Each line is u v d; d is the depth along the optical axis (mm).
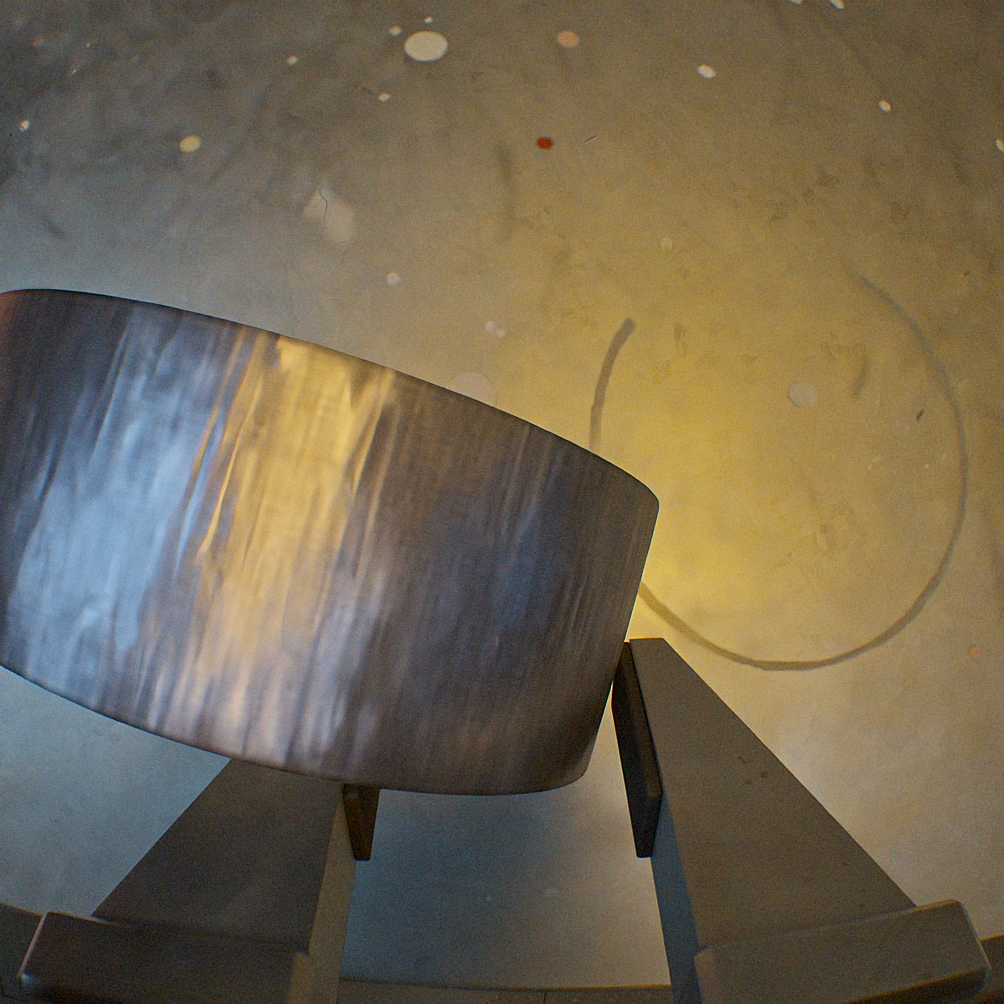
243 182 182
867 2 195
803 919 71
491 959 171
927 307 188
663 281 184
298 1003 62
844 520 182
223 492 69
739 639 179
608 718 177
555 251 184
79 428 70
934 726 180
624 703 111
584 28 189
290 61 184
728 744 97
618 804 175
